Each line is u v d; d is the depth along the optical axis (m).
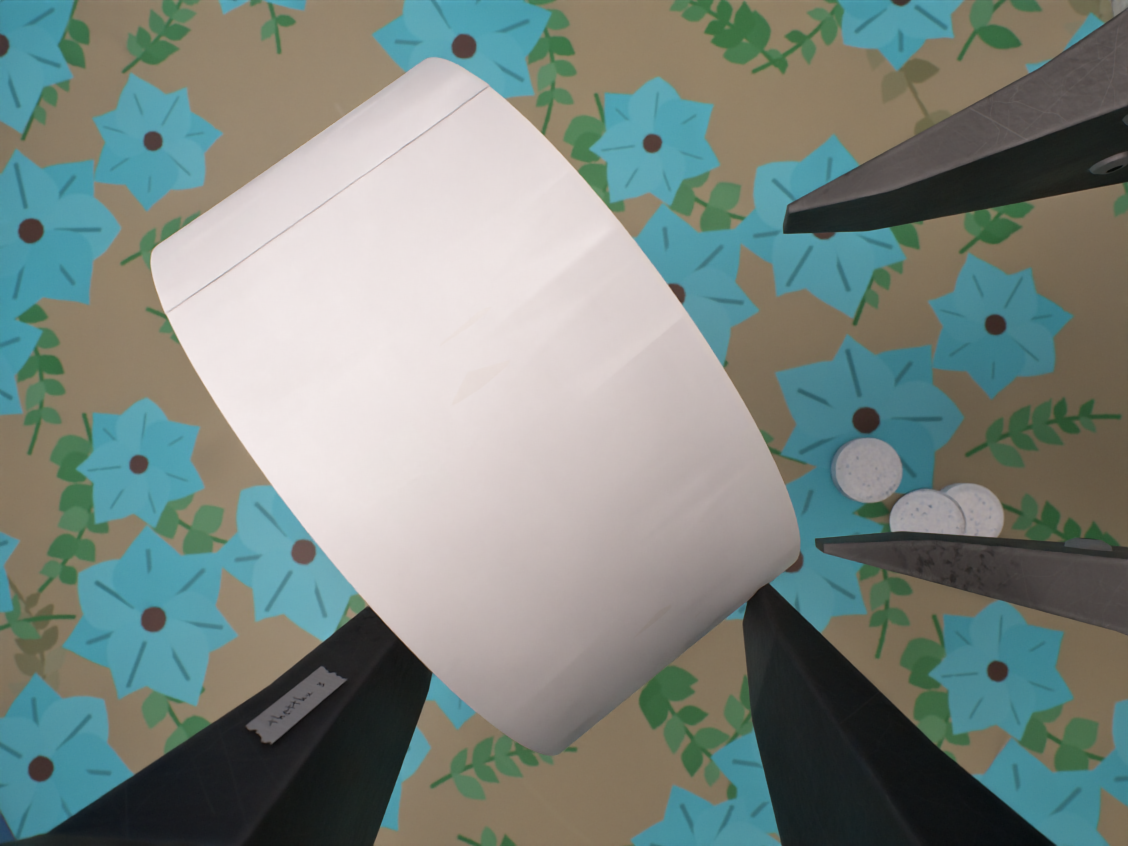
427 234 0.081
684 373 0.082
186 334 0.082
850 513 0.403
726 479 0.087
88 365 0.424
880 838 0.073
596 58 0.420
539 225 0.080
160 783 0.067
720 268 0.412
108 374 0.423
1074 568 0.099
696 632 0.105
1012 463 0.400
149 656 0.415
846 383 0.406
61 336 0.425
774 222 0.412
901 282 0.407
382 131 0.091
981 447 0.401
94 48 0.432
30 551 0.420
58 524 0.420
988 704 0.395
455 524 0.079
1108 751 0.392
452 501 0.078
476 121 0.086
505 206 0.081
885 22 0.414
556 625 0.086
